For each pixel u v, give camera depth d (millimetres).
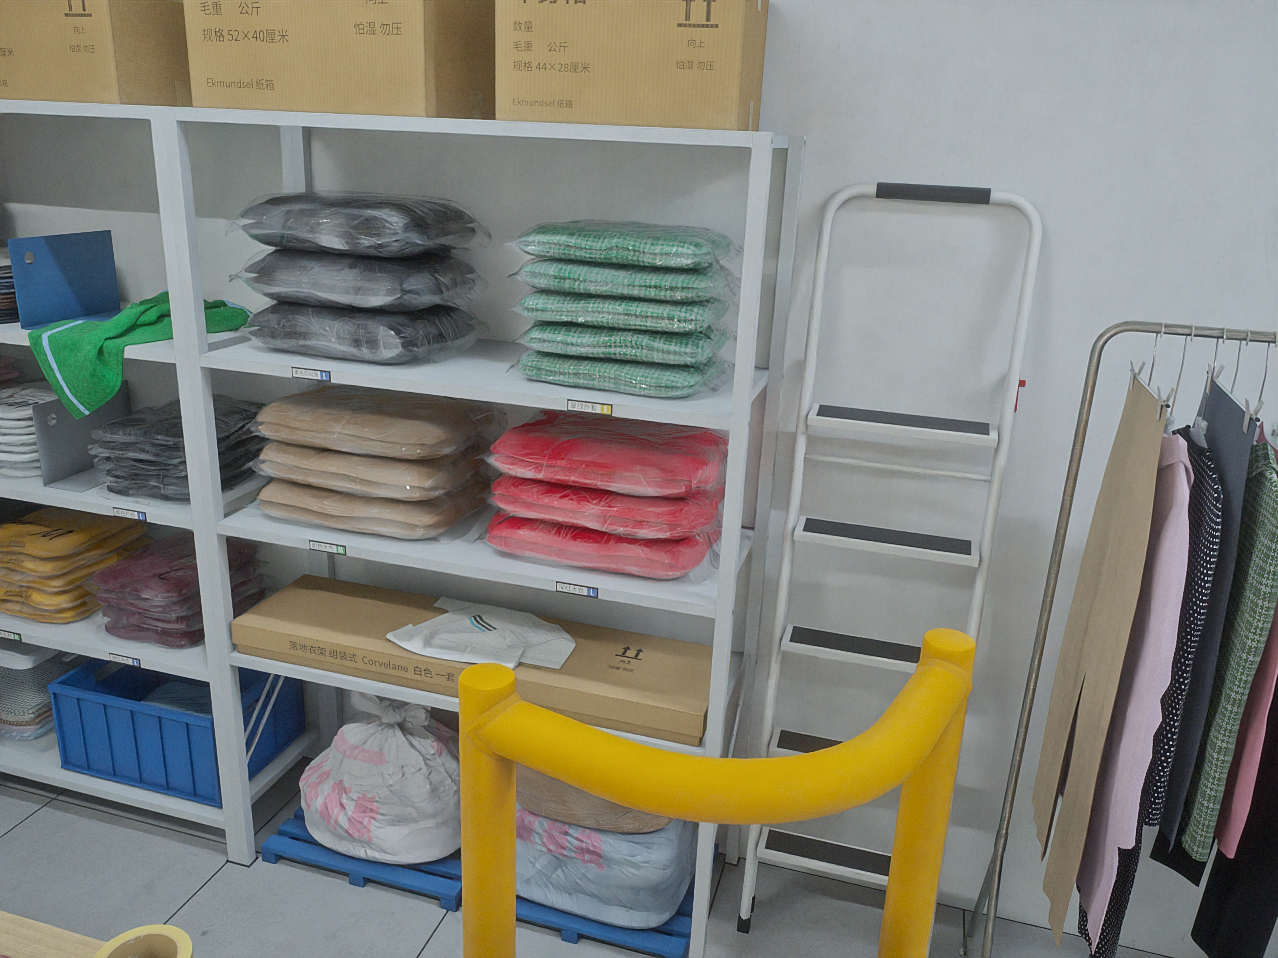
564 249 1907
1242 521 1631
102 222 2626
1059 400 2082
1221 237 1911
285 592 2483
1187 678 1586
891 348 2148
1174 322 1978
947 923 2456
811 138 2068
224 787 2480
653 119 1755
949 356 2119
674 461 1970
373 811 2463
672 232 1955
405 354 2062
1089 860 1815
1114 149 1919
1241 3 1794
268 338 2138
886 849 2517
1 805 2720
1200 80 1846
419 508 2180
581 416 2253
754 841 2345
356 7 1817
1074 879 1760
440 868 2490
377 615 2387
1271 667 1545
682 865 2334
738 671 2390
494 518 2174
